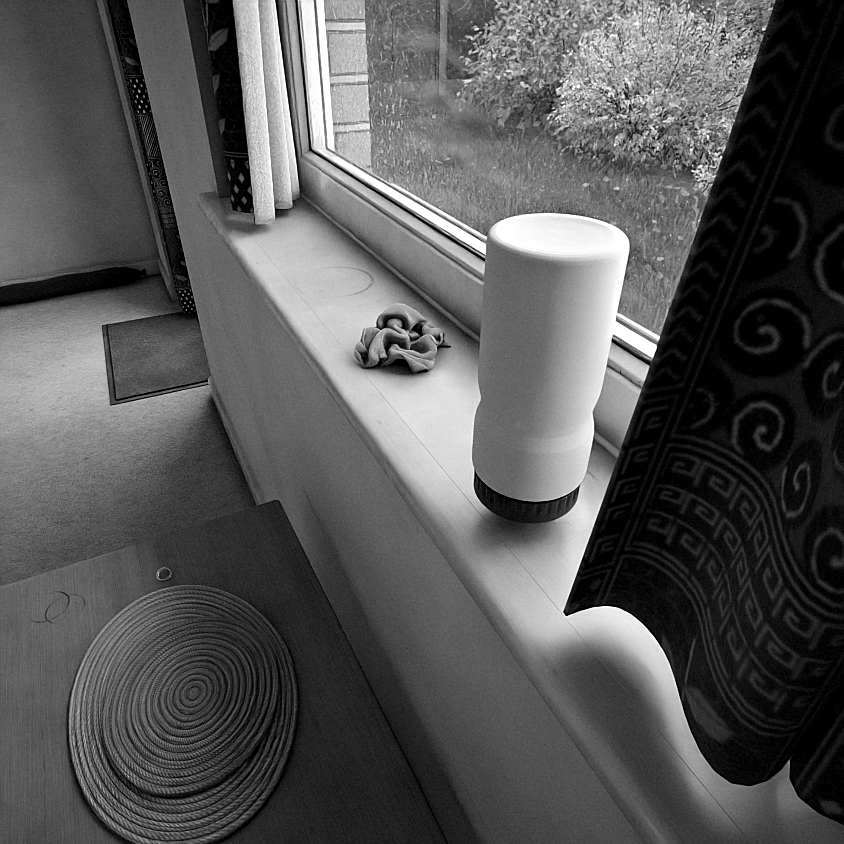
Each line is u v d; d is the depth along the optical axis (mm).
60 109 2578
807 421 234
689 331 246
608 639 348
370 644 880
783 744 253
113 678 752
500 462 372
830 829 270
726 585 272
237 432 1821
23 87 2489
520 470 367
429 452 486
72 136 2644
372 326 663
